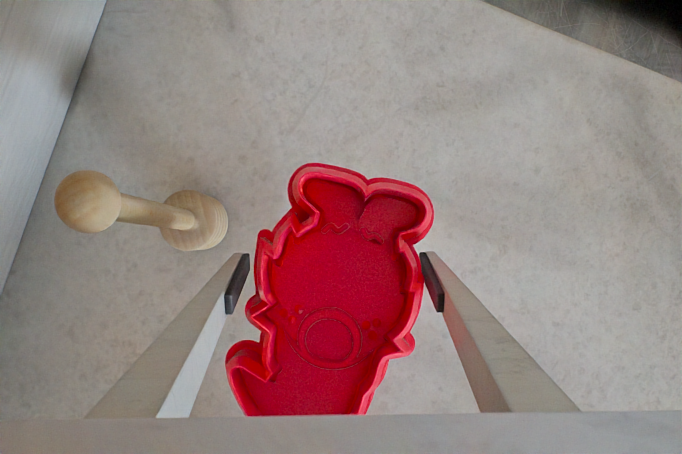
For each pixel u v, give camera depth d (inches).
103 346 8.44
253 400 6.16
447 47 8.74
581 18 12.09
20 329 8.37
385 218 6.09
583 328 8.84
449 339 8.73
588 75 8.86
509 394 3.71
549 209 8.82
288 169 8.60
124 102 8.47
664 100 8.93
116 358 8.45
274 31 8.59
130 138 8.47
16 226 8.04
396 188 5.83
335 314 6.03
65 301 8.41
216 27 8.54
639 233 8.90
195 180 8.52
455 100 8.74
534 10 12.03
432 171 8.72
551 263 8.82
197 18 8.53
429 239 8.71
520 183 8.80
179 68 8.51
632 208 8.89
